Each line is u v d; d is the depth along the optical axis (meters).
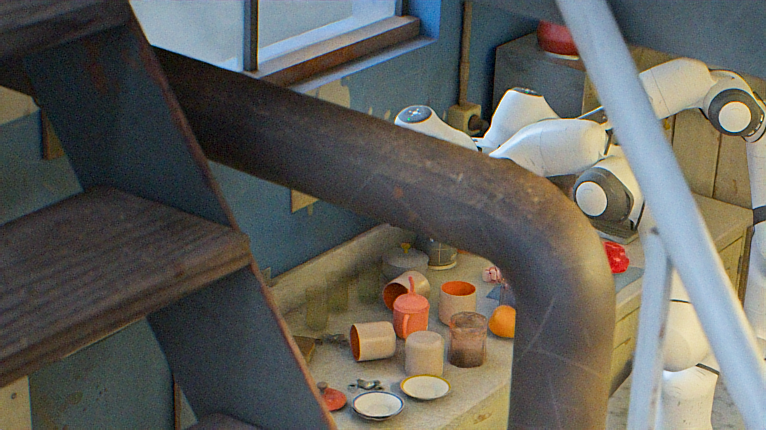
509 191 1.790
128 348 3.520
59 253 1.654
